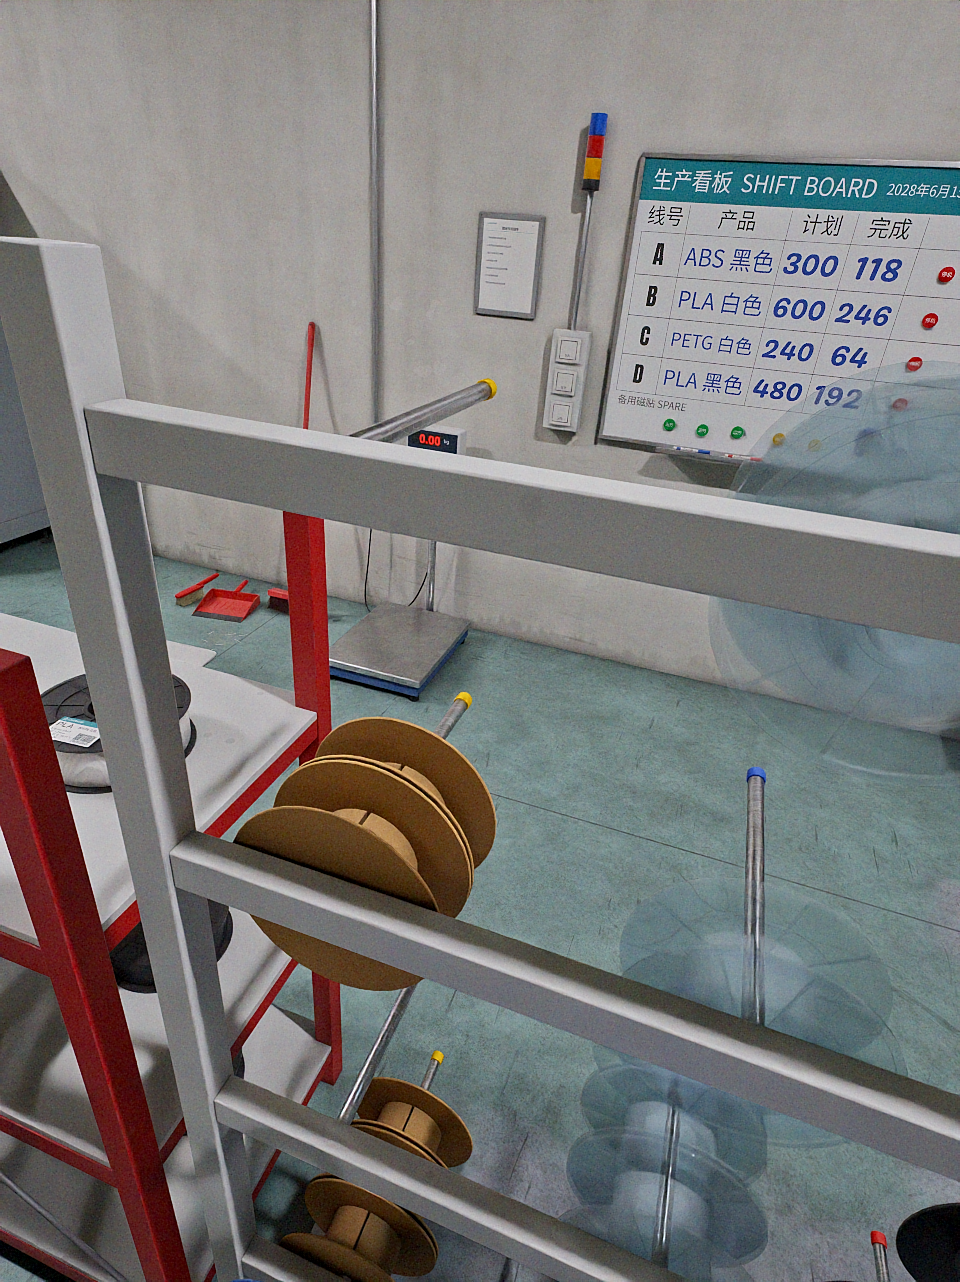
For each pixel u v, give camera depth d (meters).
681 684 3.154
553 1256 0.660
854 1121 0.459
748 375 2.586
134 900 0.783
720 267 2.472
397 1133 1.013
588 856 2.213
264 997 1.144
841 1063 0.470
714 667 3.144
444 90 2.533
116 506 0.453
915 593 0.309
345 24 2.547
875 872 2.247
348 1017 1.706
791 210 2.341
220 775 0.952
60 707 0.949
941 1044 1.763
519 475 0.353
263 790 0.992
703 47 2.255
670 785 2.541
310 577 0.983
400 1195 0.707
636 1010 0.491
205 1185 0.844
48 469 0.436
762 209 2.365
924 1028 1.797
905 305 2.352
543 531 0.353
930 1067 1.710
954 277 2.281
